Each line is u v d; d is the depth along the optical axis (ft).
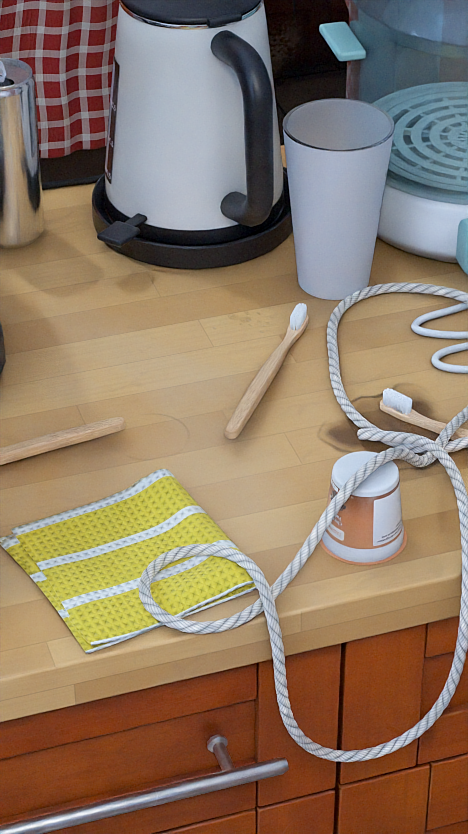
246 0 5.279
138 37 5.286
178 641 4.332
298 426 4.952
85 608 4.369
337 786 4.881
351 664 4.622
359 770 4.846
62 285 5.480
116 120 5.484
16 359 5.191
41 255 5.607
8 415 4.992
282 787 4.791
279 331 5.294
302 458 4.846
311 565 4.524
